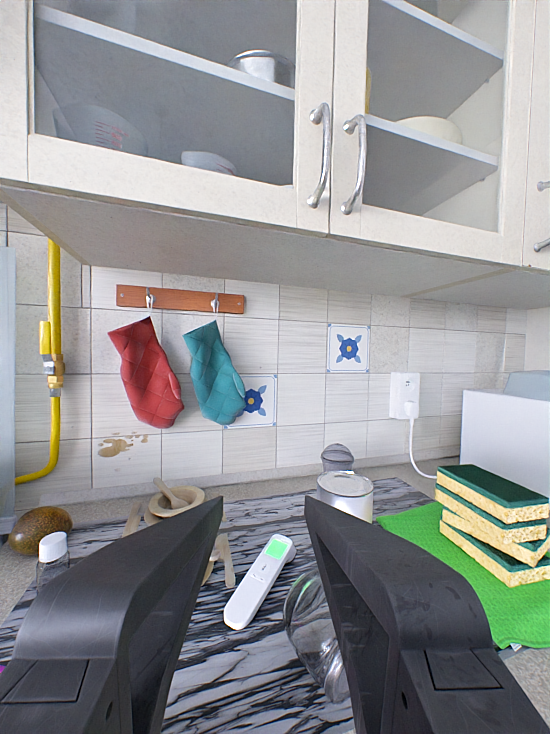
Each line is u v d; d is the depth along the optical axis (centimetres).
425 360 92.5
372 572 6.4
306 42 41.0
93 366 63.1
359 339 84.3
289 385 78.0
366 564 6.7
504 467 70.6
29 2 31.3
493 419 73.3
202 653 32.0
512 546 42.0
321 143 42.4
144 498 65.4
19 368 59.0
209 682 29.2
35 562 45.2
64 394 61.7
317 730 25.6
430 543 49.8
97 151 33.6
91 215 38.9
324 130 37.9
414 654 5.3
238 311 71.1
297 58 41.1
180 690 28.4
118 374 64.8
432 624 5.4
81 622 5.2
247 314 73.5
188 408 69.9
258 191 39.8
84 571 6.1
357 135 44.3
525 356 108.7
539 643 33.4
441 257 53.1
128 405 65.7
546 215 58.8
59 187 32.6
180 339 68.6
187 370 69.4
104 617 5.3
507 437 70.0
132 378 60.2
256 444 75.8
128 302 63.3
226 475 73.3
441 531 52.1
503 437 70.9
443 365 95.0
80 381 62.5
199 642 33.2
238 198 39.0
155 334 63.6
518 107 54.9
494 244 54.5
